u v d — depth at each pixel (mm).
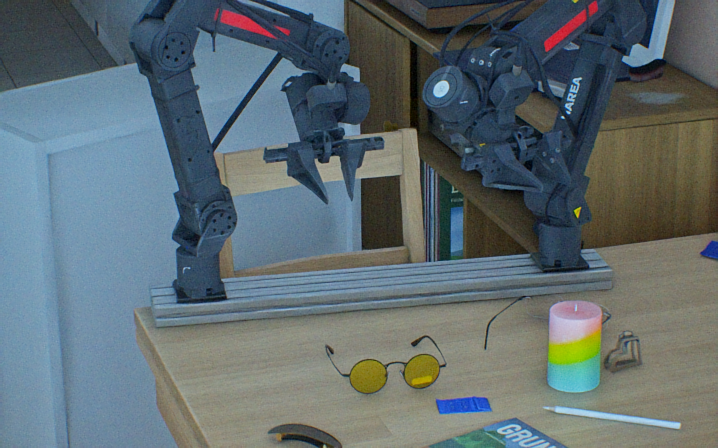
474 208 3812
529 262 2780
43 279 3503
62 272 3548
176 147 2582
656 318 2655
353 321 2658
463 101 2490
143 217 3637
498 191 3781
